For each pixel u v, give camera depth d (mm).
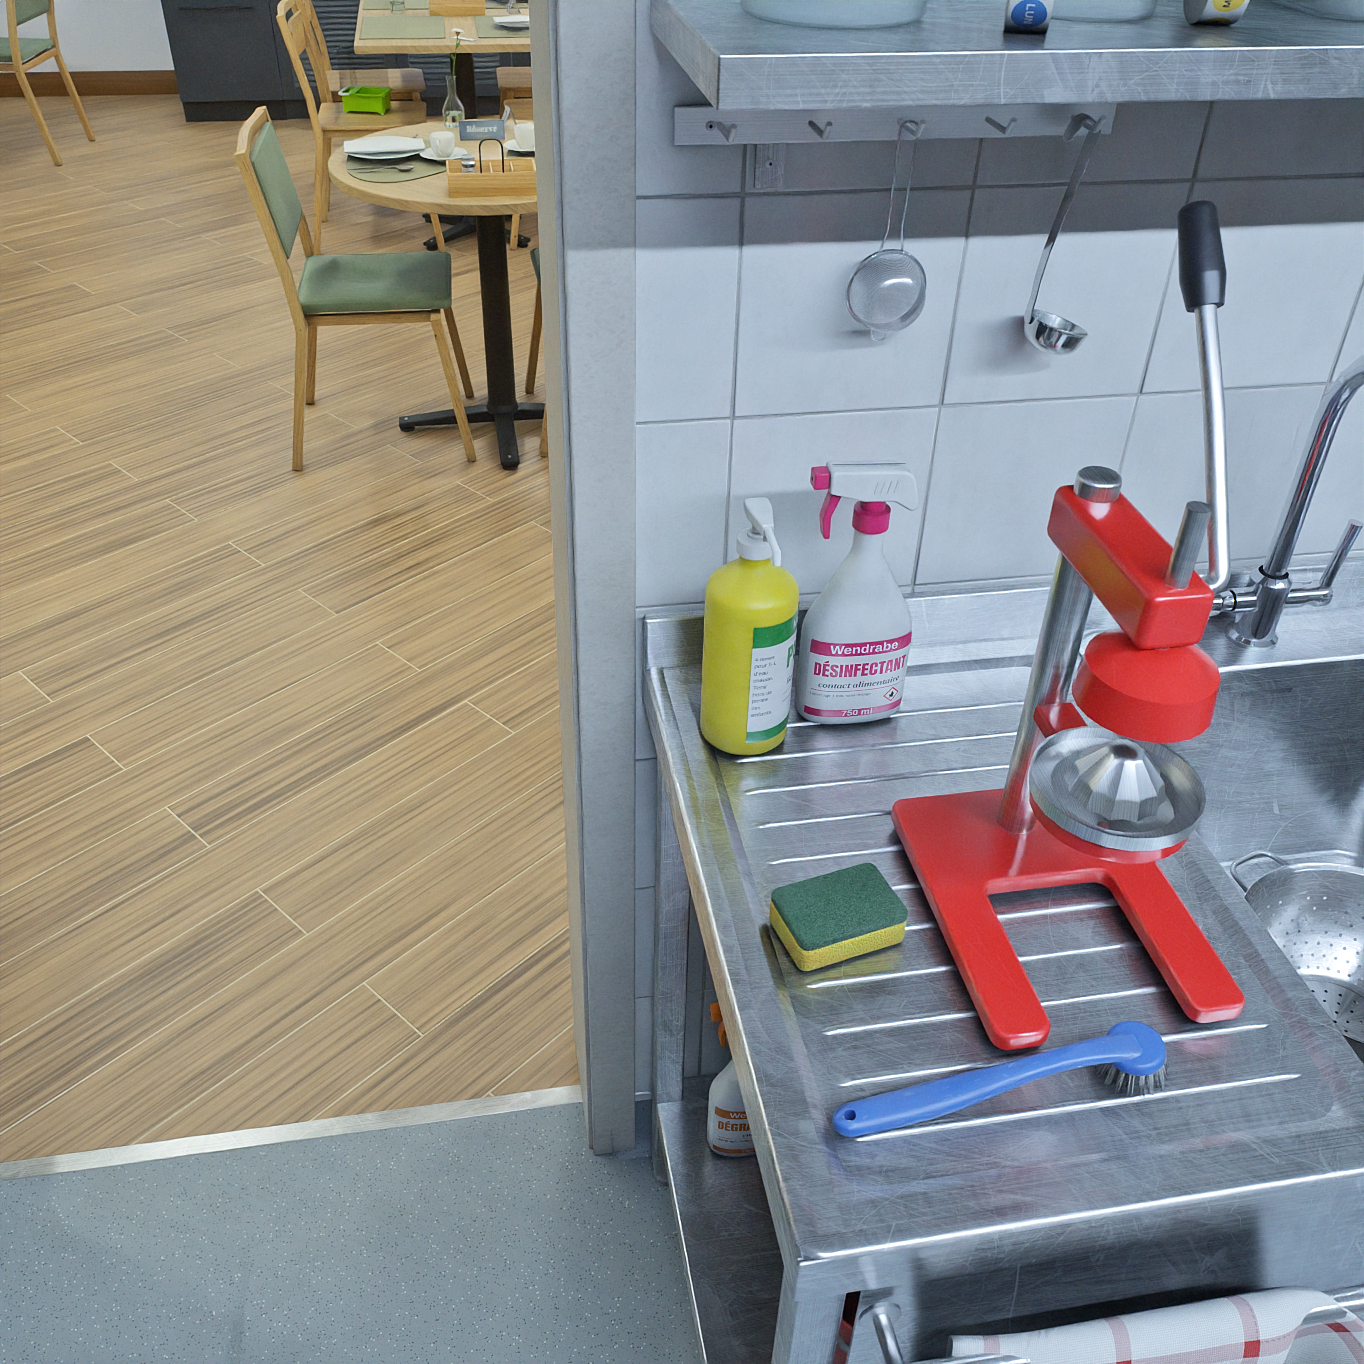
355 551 3154
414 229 5154
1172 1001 983
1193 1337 838
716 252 1088
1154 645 827
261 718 2621
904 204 1060
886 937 1009
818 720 1238
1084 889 1076
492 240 3387
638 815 1463
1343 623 1397
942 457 1248
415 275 3423
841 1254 807
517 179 3010
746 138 1025
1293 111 1102
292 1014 2025
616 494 1202
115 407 3783
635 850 1495
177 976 2082
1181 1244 889
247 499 3353
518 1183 1798
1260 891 1299
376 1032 2000
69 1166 1805
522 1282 1684
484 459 3560
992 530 1310
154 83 6859
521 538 3219
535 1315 1650
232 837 2342
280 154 3336
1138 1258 890
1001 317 1170
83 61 6752
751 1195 1574
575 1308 1658
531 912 2208
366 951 2131
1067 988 991
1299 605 1340
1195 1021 956
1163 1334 836
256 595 2988
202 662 2772
